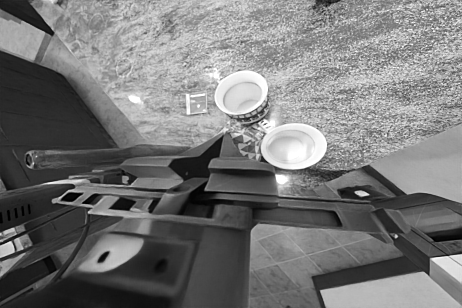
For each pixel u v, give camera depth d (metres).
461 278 0.075
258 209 0.059
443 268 0.081
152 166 0.053
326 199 0.058
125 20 0.368
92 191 0.071
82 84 1.925
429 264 0.093
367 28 0.202
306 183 0.245
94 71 0.429
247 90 0.232
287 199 0.060
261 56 0.256
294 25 0.234
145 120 0.369
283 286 1.150
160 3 0.325
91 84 1.855
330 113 0.225
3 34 2.715
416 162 0.504
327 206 0.055
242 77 0.184
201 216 0.052
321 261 1.037
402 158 0.543
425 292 0.691
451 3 0.173
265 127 0.187
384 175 0.779
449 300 0.630
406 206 0.118
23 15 1.808
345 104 0.217
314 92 0.231
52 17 0.489
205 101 0.298
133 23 0.359
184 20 0.306
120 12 0.372
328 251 1.016
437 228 0.100
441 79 0.180
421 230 0.103
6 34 2.667
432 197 0.116
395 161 0.594
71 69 1.992
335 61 0.218
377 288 0.802
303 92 0.236
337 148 0.225
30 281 2.346
